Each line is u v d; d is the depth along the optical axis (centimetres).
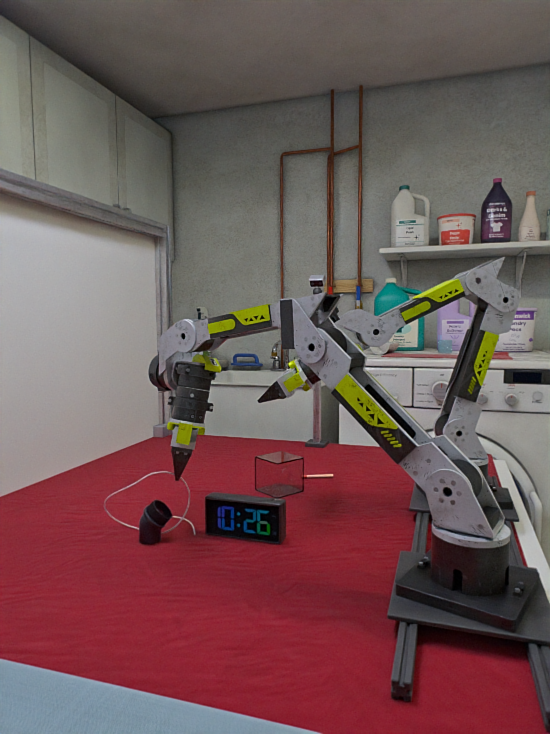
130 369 161.2
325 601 71.2
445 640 62.4
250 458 146.2
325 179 252.1
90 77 210.8
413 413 165.6
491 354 99.4
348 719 50.1
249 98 252.3
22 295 119.8
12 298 117.1
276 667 57.7
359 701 52.5
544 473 155.7
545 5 179.9
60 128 194.9
